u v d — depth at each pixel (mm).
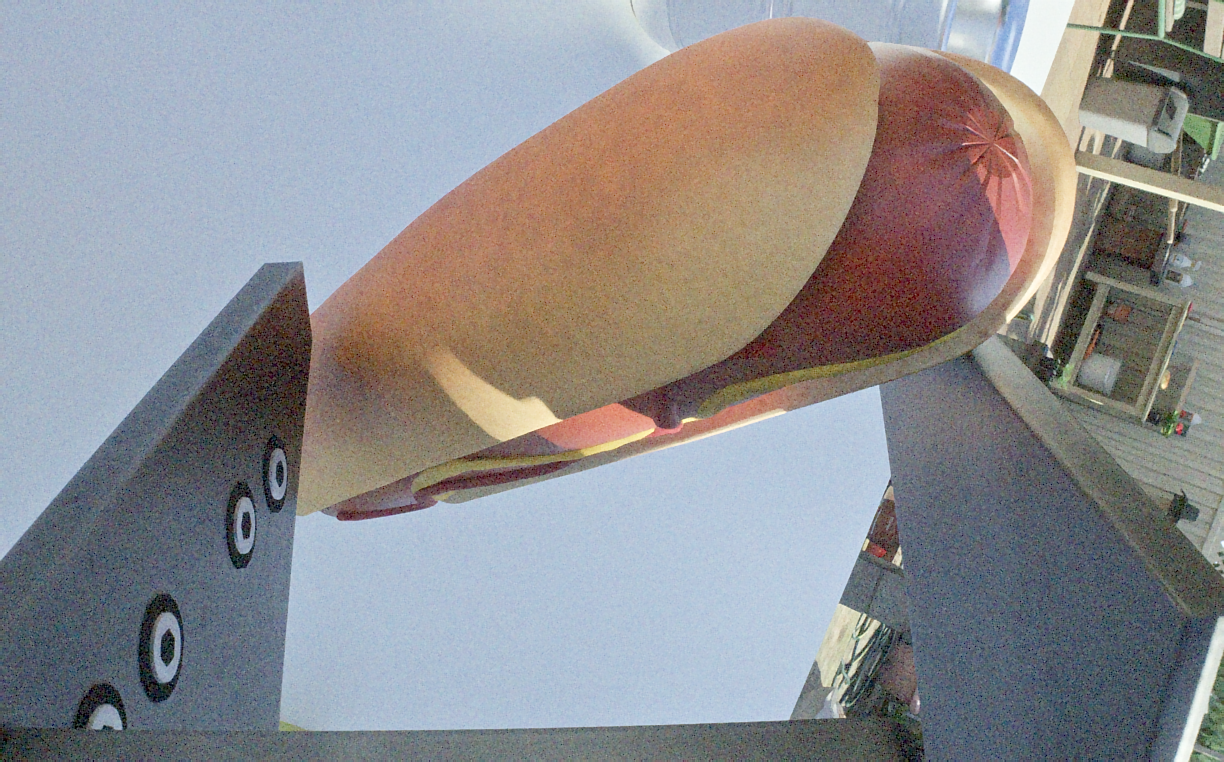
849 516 742
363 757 57
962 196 73
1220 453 7182
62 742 57
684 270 76
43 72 170
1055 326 7100
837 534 731
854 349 82
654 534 460
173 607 82
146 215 198
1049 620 78
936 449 105
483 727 389
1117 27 5386
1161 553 65
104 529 71
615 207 78
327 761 57
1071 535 74
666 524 467
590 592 426
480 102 268
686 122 74
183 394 88
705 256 74
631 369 87
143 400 87
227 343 99
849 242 74
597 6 294
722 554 543
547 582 391
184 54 192
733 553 558
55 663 63
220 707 92
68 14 170
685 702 580
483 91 267
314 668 291
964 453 96
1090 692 71
